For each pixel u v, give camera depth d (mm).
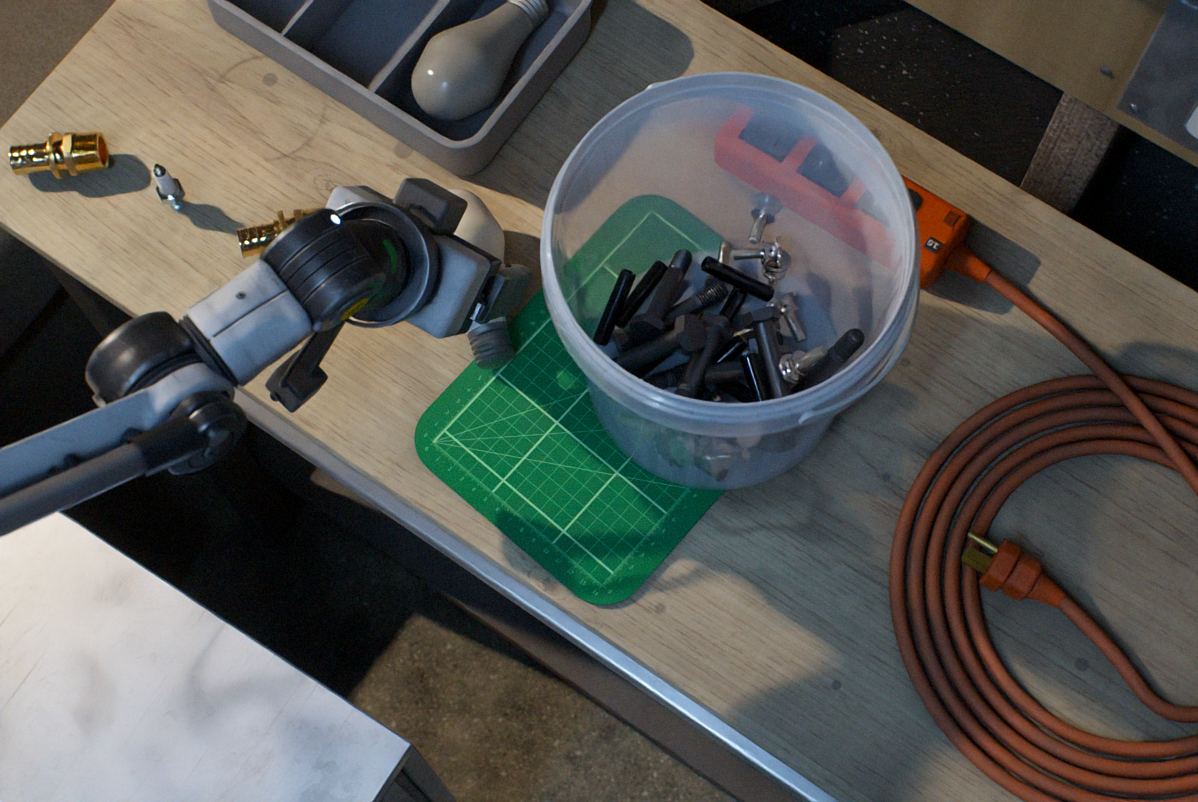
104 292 1128
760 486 1075
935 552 1050
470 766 1875
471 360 1107
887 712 1028
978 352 1102
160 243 1138
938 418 1088
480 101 1127
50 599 1157
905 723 1026
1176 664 1034
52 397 1736
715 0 1362
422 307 973
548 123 1162
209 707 1131
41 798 1114
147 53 1185
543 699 1897
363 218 950
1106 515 1065
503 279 1013
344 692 1904
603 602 1049
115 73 1181
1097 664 1035
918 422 1087
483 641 1920
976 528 1055
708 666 1039
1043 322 1092
